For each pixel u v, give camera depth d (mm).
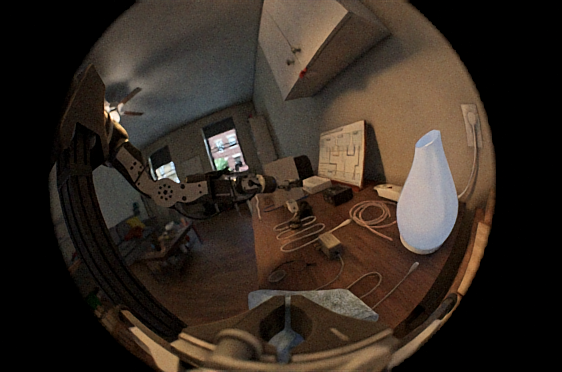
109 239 86
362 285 163
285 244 373
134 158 186
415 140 293
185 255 1439
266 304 73
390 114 363
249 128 3349
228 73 1809
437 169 110
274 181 428
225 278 1136
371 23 131
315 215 482
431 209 115
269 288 235
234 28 872
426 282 76
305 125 1138
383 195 393
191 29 639
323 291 165
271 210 654
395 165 425
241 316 53
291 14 276
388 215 303
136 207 2540
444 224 89
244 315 54
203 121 3218
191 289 988
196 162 3331
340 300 136
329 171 792
